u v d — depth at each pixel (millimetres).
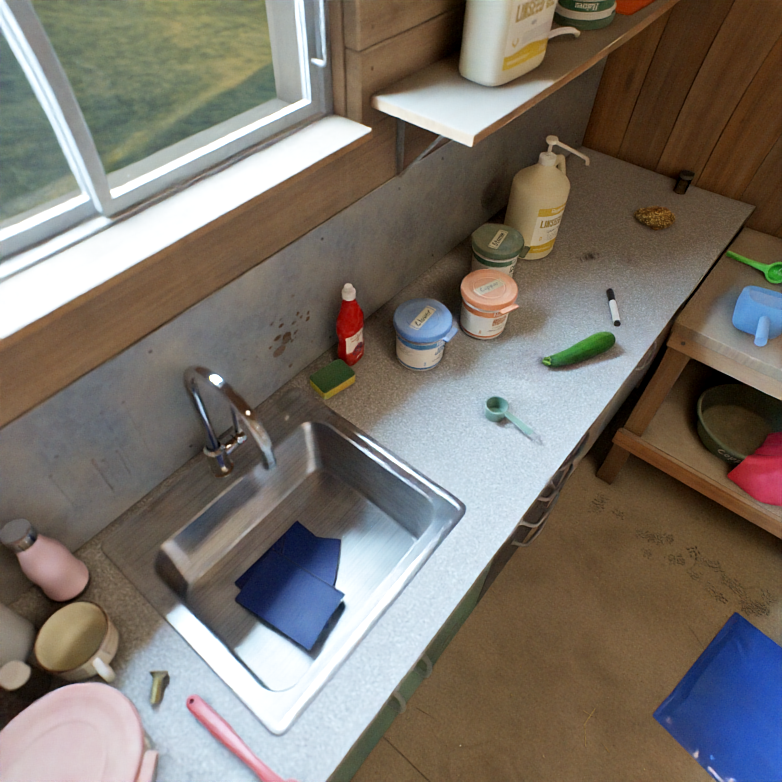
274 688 1095
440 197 1484
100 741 772
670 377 1769
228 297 1058
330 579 1209
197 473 1195
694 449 1965
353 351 1358
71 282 799
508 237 1528
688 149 1876
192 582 1223
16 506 922
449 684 1786
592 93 1927
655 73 1816
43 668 882
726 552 2072
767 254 1805
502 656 1840
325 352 1425
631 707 1751
